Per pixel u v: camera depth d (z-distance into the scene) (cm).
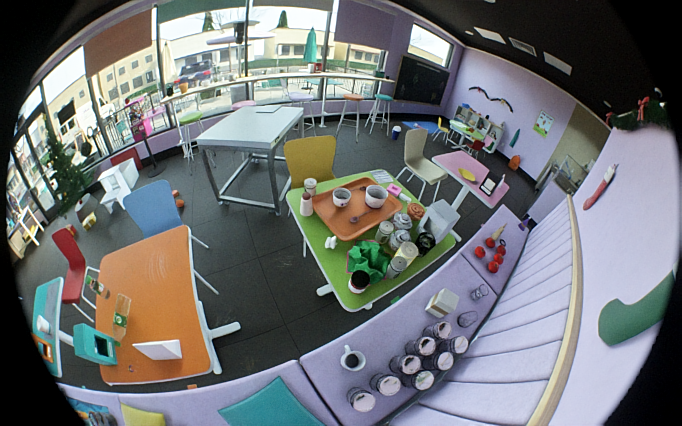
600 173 53.4
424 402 47.9
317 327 115.1
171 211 96.7
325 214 89.8
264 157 233.7
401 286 145.3
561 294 39.2
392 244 78.2
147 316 38.6
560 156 265.0
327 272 69.5
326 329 114.9
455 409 32.5
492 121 414.5
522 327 47.5
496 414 18.8
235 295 119.8
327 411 49.5
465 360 60.3
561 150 257.8
